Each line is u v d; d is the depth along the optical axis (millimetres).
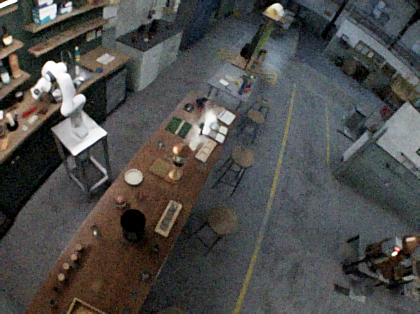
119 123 3337
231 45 6222
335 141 4996
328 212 3624
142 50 3141
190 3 4203
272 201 3388
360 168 3800
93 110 2795
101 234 1517
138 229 1398
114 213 1641
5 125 1715
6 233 1921
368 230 3697
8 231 1944
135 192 1798
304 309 2521
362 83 8603
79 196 2515
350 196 4059
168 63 4347
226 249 2739
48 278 1203
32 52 1741
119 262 1450
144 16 3466
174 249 2546
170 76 4404
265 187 3503
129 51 3248
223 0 6773
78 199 2490
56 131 1888
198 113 2568
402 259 2395
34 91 1633
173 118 2388
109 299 1281
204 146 2288
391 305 2860
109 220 1597
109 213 1628
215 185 3127
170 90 4143
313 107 5577
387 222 4022
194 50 5359
